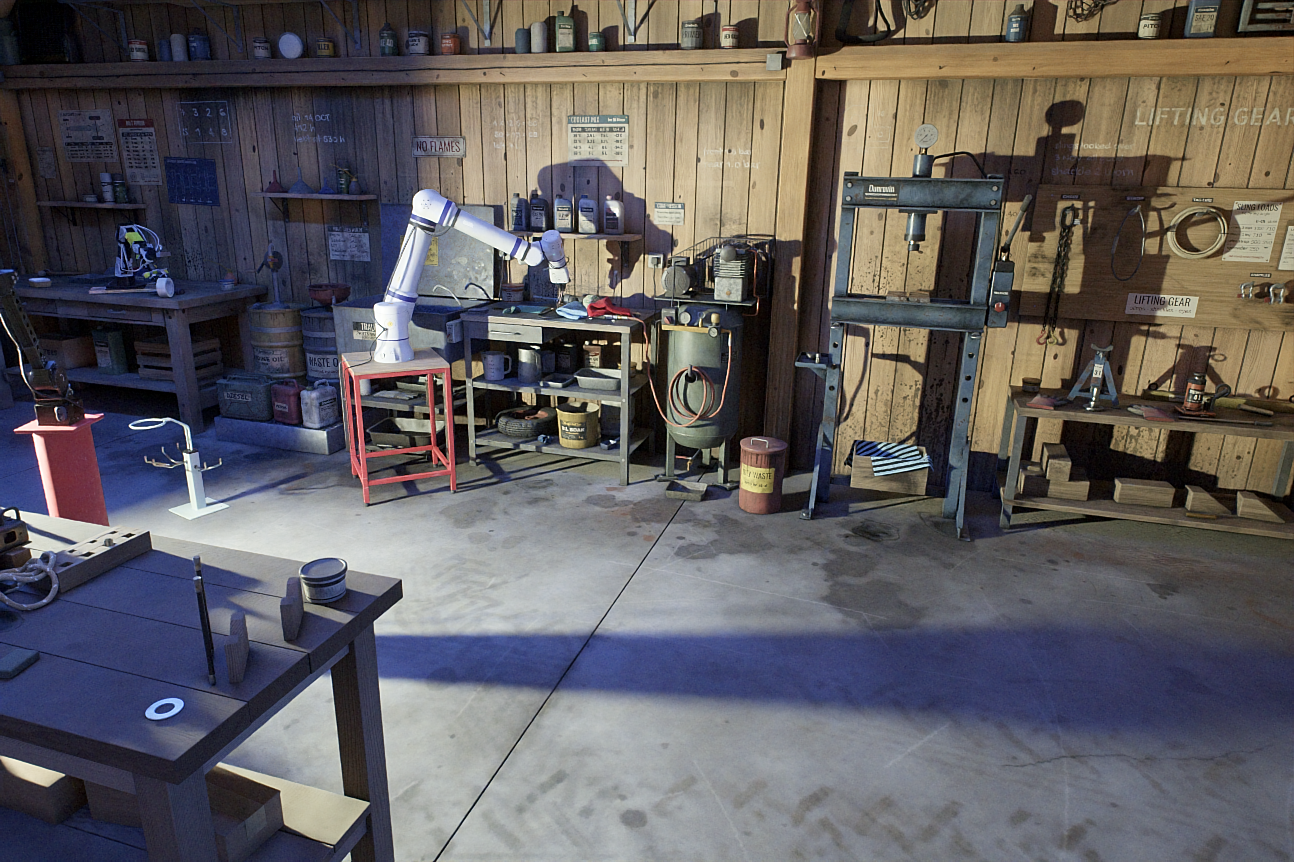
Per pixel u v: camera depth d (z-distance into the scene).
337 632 1.559
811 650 2.970
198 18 5.125
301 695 2.661
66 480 2.638
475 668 2.823
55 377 2.549
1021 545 3.853
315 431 4.843
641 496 4.343
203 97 5.270
